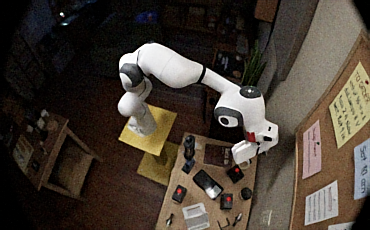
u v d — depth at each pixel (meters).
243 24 1.975
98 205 1.589
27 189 1.528
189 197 0.944
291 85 0.752
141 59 0.602
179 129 2.104
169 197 0.944
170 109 2.254
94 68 2.732
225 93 0.618
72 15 2.610
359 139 0.231
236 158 0.637
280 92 0.911
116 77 2.360
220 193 0.934
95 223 1.470
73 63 2.868
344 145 0.285
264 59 1.471
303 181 0.445
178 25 3.209
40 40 2.215
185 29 3.248
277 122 0.879
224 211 0.895
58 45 2.592
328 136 0.367
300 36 0.611
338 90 0.343
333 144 0.334
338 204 0.242
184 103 2.296
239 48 1.759
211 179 0.979
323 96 0.419
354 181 0.214
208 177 0.983
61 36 2.441
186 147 0.758
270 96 1.113
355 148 0.237
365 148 0.203
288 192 0.543
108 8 3.379
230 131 1.338
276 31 0.974
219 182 0.989
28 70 2.189
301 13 0.557
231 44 1.864
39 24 2.113
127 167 1.848
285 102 0.806
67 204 1.540
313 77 0.526
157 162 1.816
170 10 3.103
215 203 0.922
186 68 0.570
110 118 2.188
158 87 2.443
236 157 0.634
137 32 2.465
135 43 2.346
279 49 0.884
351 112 0.273
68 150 1.569
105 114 2.222
